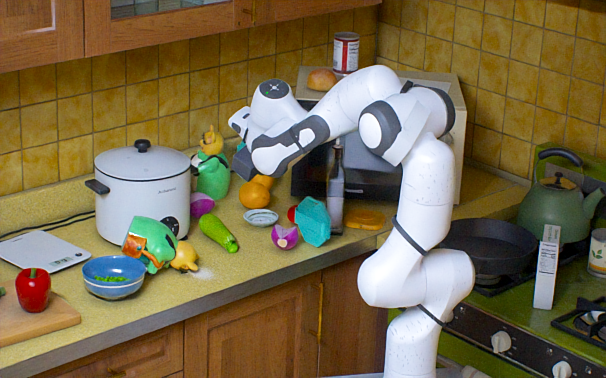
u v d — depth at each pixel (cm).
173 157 321.9
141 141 320.0
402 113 249.5
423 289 260.1
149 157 318.5
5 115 318.3
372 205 354.8
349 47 368.1
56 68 325.2
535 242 322.2
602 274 325.4
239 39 366.4
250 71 372.8
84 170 340.2
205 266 312.5
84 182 338.5
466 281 263.2
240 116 297.7
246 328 316.4
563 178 339.8
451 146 348.4
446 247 316.6
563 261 331.1
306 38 385.4
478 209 355.6
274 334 324.1
